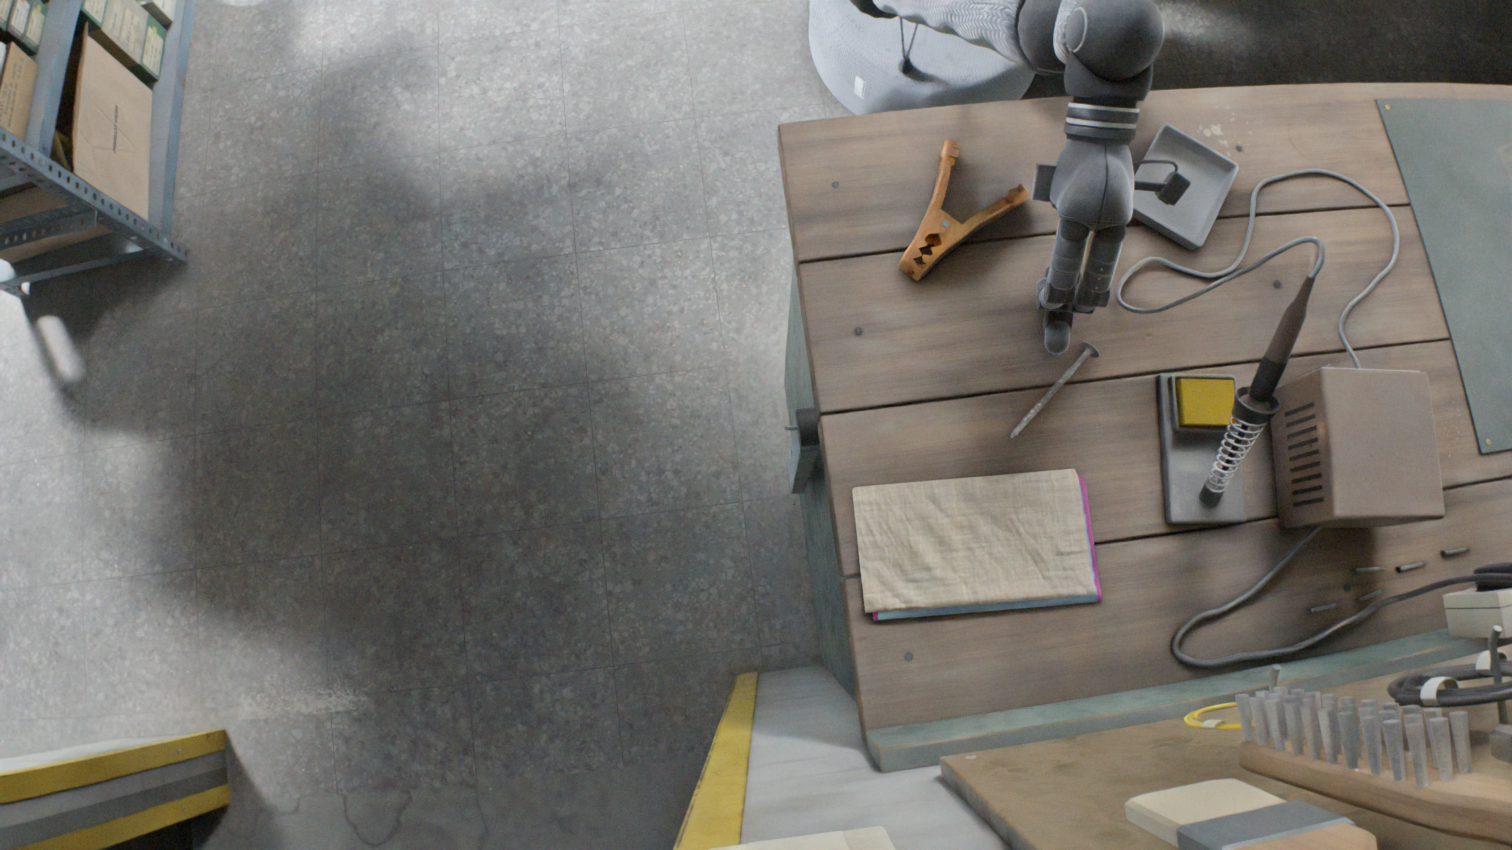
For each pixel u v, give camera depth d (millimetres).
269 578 1636
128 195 1612
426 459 1681
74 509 1659
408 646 1613
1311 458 703
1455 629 684
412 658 1609
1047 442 774
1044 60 708
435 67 1848
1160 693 693
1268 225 817
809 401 1117
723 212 1781
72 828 1132
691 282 1752
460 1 1882
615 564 1644
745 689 1318
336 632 1617
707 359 1721
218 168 1804
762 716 1022
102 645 1606
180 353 1723
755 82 1839
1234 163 809
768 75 1843
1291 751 333
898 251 813
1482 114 844
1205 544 758
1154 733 565
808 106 1828
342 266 1758
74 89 1635
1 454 1680
